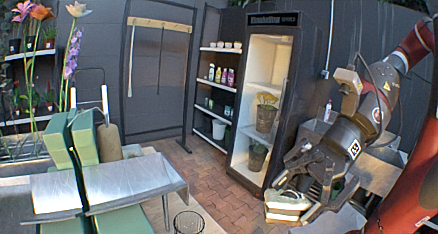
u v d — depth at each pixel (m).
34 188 0.164
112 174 0.283
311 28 1.300
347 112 0.219
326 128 1.561
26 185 0.196
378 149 1.130
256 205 1.624
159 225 0.378
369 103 0.194
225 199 1.674
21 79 1.025
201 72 2.848
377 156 1.135
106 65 1.824
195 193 1.702
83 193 0.282
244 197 1.730
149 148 0.738
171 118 2.720
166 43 2.291
